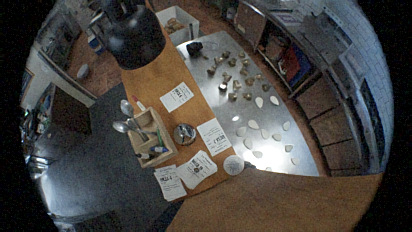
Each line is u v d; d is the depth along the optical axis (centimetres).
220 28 228.1
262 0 135.0
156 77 58.3
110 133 165.5
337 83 86.7
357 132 76.0
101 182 141.1
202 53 93.6
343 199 5.1
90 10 135.4
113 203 132.1
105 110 177.0
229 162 44.9
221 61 87.5
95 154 154.5
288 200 12.3
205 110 53.0
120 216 125.8
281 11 130.9
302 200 10.3
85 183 137.1
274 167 68.3
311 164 67.2
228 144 48.3
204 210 24.0
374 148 52.2
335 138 110.6
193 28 101.6
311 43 110.6
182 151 48.2
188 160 47.1
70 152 151.9
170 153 39.0
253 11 151.1
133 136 41.9
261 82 85.6
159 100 54.6
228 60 91.3
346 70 70.6
